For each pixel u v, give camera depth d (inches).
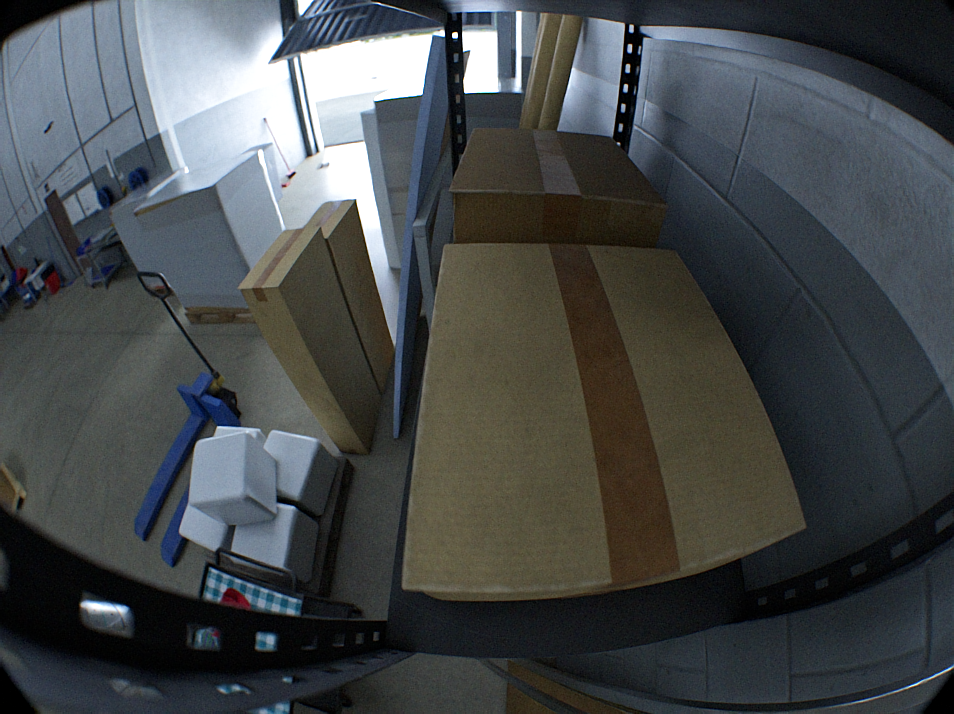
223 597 34.14
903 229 5.17
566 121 59.97
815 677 4.63
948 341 3.58
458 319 13.00
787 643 7.35
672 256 15.91
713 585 11.28
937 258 3.82
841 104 6.39
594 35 35.38
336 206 67.34
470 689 45.22
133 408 86.80
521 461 9.21
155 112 96.61
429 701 43.15
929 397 4.30
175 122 112.25
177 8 76.19
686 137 19.75
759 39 8.54
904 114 3.48
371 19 166.98
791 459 11.19
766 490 7.79
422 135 34.27
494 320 12.93
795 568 9.00
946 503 2.34
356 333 76.01
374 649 9.64
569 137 25.03
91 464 68.69
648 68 23.07
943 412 3.59
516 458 9.28
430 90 30.54
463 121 28.67
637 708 9.44
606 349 11.83
